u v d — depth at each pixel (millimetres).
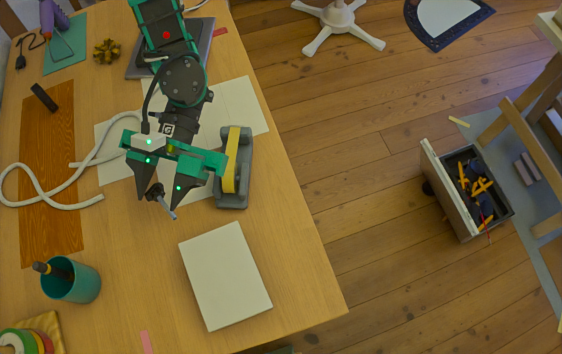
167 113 507
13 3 942
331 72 1862
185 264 547
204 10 875
